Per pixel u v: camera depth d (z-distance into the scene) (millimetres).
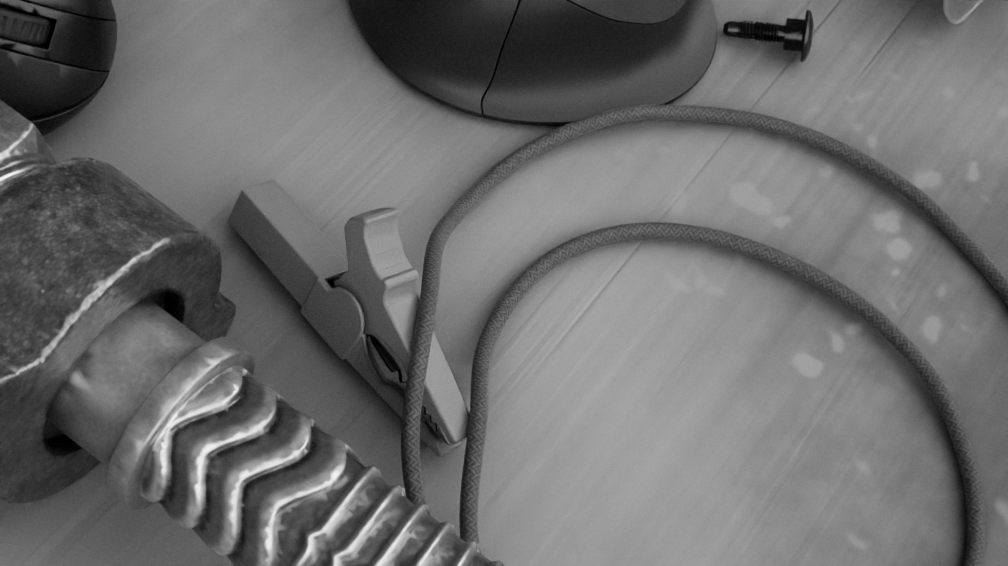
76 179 342
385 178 440
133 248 332
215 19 460
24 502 354
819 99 483
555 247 431
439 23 446
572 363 417
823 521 404
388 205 435
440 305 420
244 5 465
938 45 504
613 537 392
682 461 407
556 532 390
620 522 394
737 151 466
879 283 449
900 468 417
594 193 449
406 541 327
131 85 442
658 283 436
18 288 324
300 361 404
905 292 448
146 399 331
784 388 424
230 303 392
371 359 395
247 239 412
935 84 495
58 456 355
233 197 428
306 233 408
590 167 454
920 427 425
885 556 402
